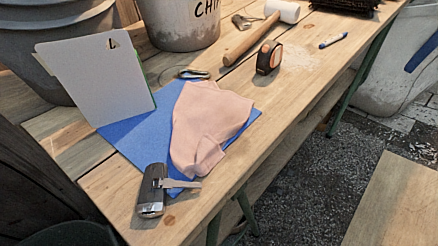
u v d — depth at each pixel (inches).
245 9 32.51
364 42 25.79
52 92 18.97
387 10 30.33
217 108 18.51
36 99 21.09
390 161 51.96
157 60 24.77
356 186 48.37
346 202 46.28
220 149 16.48
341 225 43.47
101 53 14.95
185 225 13.37
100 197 14.69
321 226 43.46
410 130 58.10
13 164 30.85
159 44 25.45
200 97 20.08
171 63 24.33
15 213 34.34
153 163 15.30
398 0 31.83
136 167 16.05
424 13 44.08
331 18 29.79
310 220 44.19
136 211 13.45
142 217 13.62
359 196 47.02
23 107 20.43
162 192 14.02
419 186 48.10
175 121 17.73
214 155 16.05
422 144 55.30
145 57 25.22
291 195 47.54
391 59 50.38
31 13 14.71
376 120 60.51
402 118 60.59
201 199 14.35
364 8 29.24
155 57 25.17
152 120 18.77
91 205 43.45
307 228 43.25
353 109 63.34
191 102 19.91
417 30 46.02
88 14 16.18
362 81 55.03
